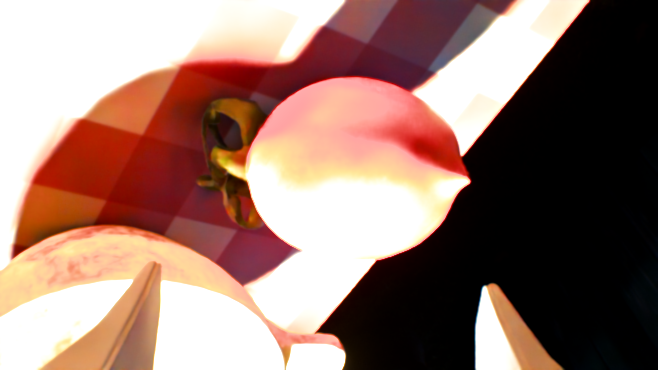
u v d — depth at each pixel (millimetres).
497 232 1927
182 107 255
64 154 252
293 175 223
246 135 248
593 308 1820
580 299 1857
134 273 228
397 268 1892
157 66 241
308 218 225
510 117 1647
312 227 226
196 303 295
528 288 1995
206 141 257
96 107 244
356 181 216
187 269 240
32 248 251
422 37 265
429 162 217
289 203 226
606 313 1788
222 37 241
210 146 269
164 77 244
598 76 1653
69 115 243
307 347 279
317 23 248
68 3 217
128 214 279
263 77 256
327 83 236
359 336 2000
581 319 1841
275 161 228
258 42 246
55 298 220
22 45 221
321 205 221
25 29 218
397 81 275
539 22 276
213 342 302
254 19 240
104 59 233
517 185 1813
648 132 1828
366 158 215
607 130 1780
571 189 1899
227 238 304
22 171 252
